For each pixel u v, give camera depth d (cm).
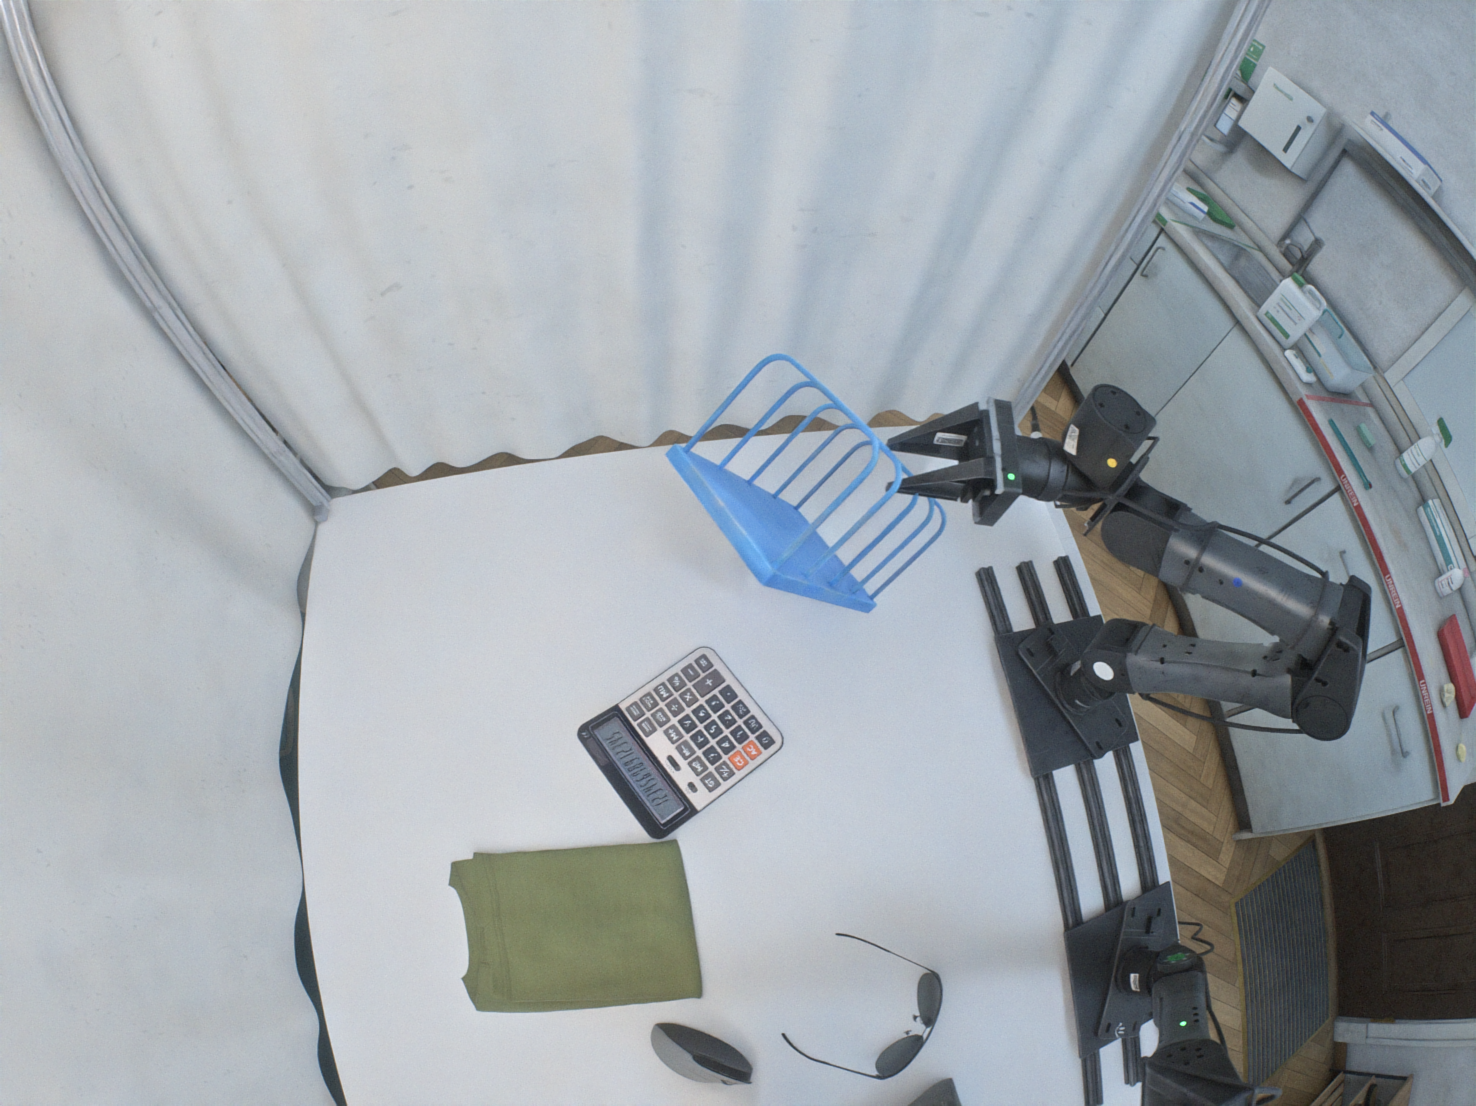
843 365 75.5
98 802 26.5
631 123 39.1
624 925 56.1
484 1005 50.8
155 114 20.4
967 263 61.5
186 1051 24.8
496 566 72.8
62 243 20.5
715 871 60.5
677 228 52.1
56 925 17.5
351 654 66.3
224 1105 26.0
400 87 30.9
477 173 40.1
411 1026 49.0
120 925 24.8
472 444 75.3
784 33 34.2
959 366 78.2
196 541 46.3
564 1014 52.3
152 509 39.0
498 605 70.8
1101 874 61.3
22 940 13.3
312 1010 46.8
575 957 53.9
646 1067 50.5
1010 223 54.3
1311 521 110.8
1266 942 128.1
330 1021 47.1
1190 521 42.7
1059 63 36.0
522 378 64.9
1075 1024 53.7
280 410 59.0
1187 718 161.2
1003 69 36.3
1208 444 144.6
